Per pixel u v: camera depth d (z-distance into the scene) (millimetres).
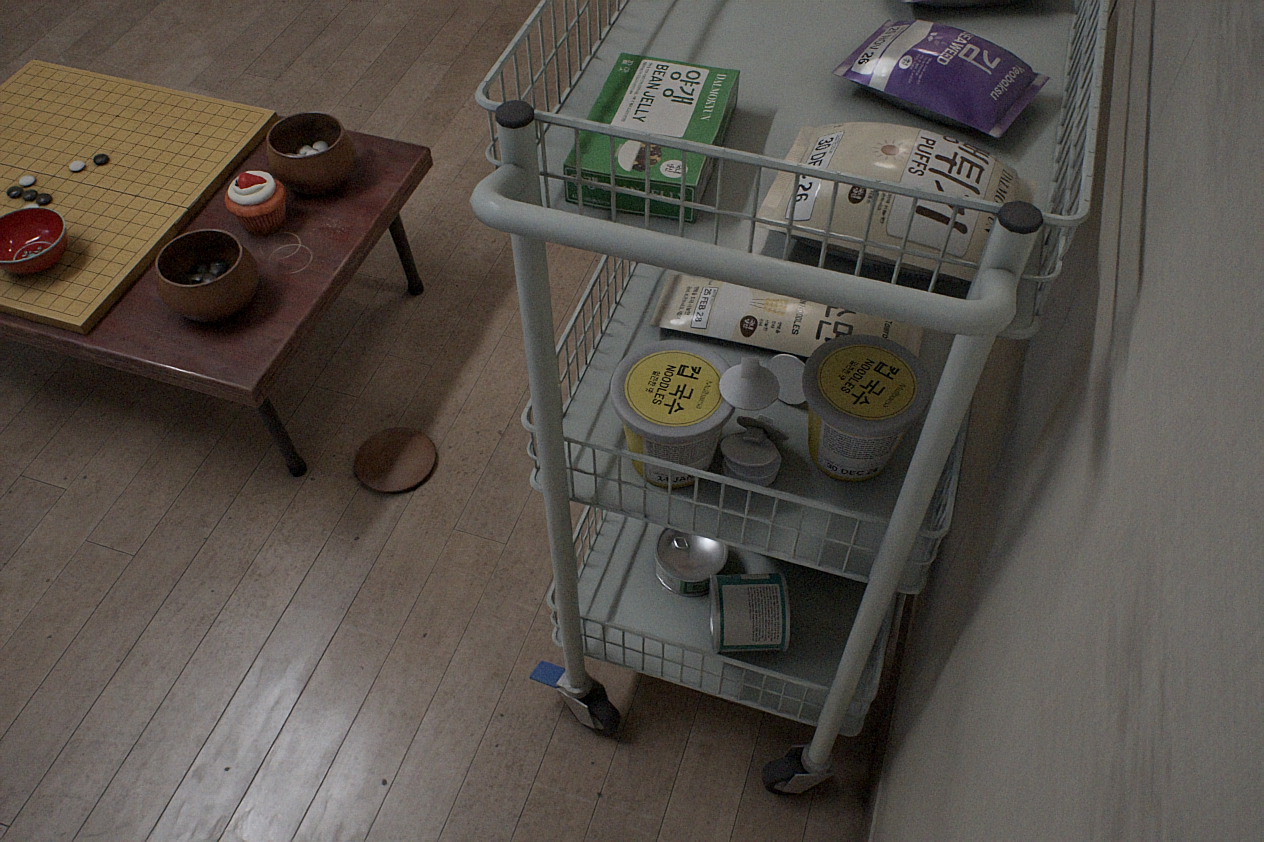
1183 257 479
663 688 1226
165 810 1138
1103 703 426
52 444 1449
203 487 1404
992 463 908
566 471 826
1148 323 510
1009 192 599
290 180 1356
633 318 1003
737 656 1105
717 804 1142
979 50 693
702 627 1126
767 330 956
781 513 864
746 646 1065
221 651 1255
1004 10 796
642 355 848
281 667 1242
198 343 1234
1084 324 666
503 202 533
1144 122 643
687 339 986
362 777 1161
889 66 697
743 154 552
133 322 1256
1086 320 663
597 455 902
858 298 495
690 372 836
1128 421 500
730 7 799
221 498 1393
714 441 841
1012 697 594
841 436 826
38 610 1290
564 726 1197
